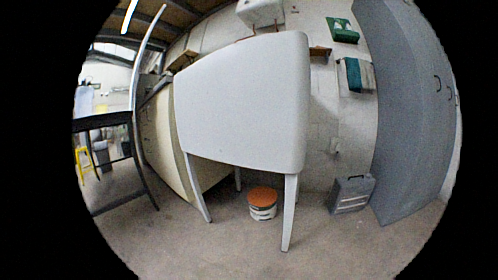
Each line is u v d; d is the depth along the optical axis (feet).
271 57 0.674
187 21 3.113
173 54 4.197
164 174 1.898
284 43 0.620
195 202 1.860
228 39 2.860
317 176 2.573
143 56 5.189
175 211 1.589
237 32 2.718
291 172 0.801
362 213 1.418
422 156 0.458
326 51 1.827
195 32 3.394
